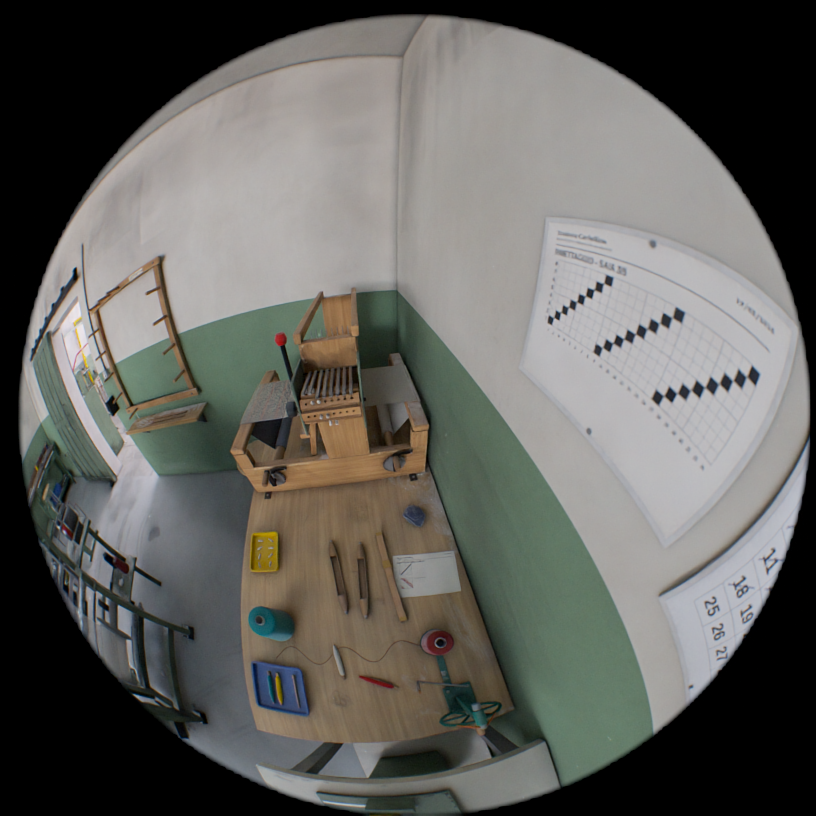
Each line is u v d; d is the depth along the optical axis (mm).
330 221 963
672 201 57
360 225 1018
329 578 661
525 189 225
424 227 666
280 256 1004
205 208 646
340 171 790
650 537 142
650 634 95
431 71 200
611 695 87
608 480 207
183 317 978
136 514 1176
